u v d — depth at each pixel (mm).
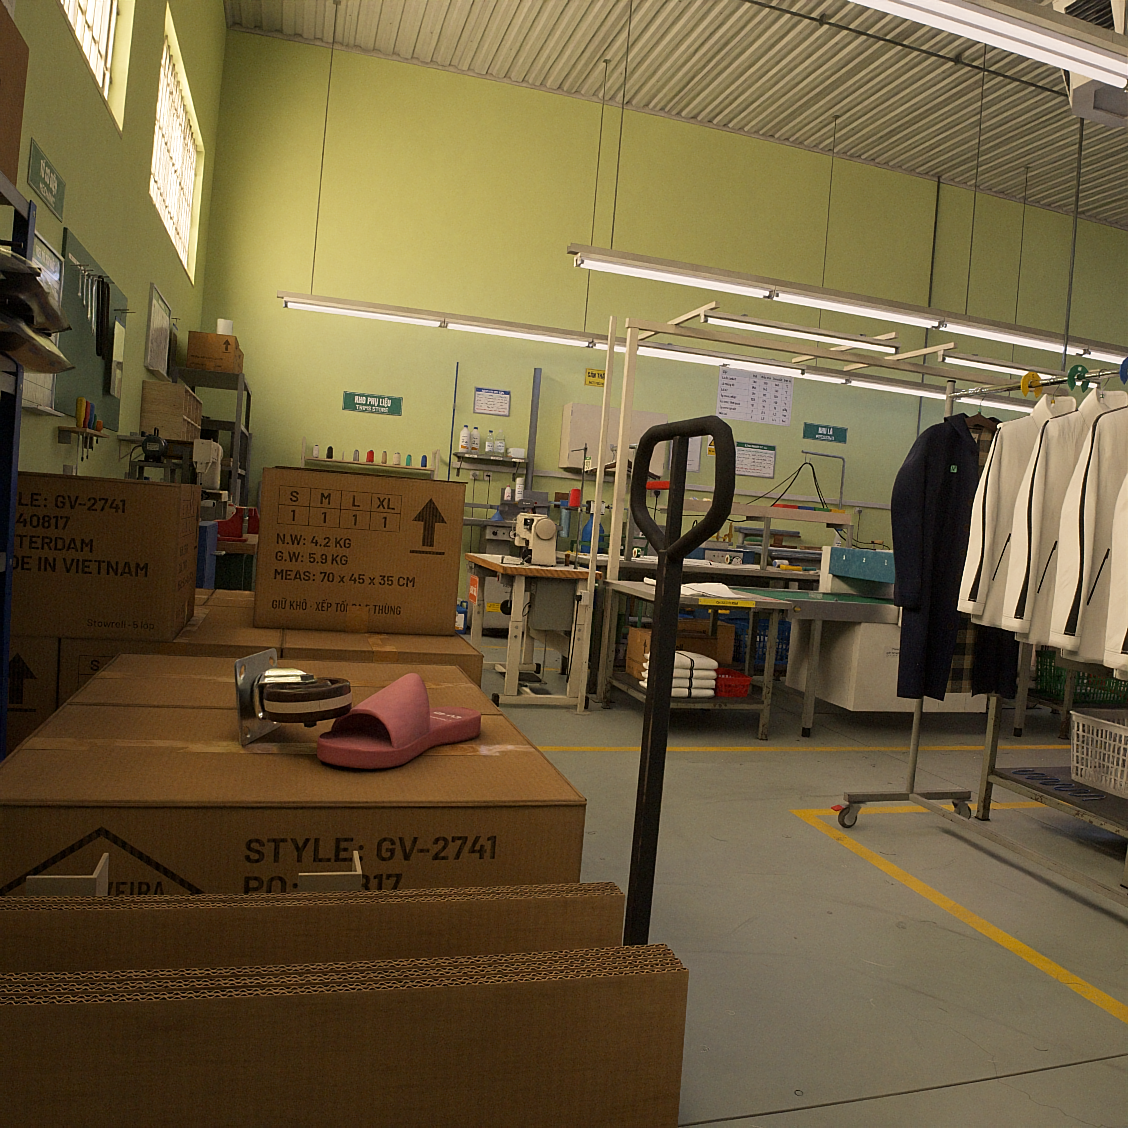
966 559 2806
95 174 3376
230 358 5987
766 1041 1839
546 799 961
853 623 4829
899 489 3030
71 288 3131
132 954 631
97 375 3659
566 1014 592
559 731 4420
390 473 7823
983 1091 1700
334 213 7533
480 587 5812
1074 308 9763
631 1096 605
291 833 887
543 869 963
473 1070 574
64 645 1657
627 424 5145
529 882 960
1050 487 2573
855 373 8199
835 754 4386
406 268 7733
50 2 2592
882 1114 1614
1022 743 4945
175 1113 522
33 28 2467
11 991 511
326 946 671
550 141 8000
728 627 5815
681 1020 615
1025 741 5004
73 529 1648
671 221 8373
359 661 1683
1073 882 2861
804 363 8864
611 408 8041
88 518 1654
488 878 947
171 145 5819
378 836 911
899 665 3078
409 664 1708
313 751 1070
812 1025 1913
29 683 1643
